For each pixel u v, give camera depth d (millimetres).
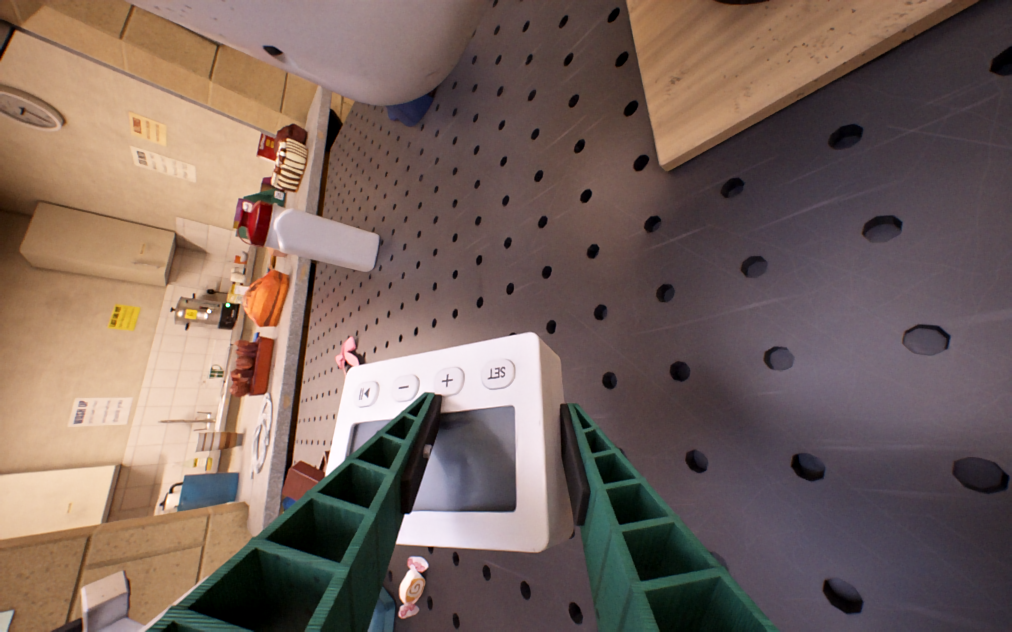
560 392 102
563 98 330
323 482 60
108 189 2444
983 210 135
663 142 230
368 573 53
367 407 109
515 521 77
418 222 538
